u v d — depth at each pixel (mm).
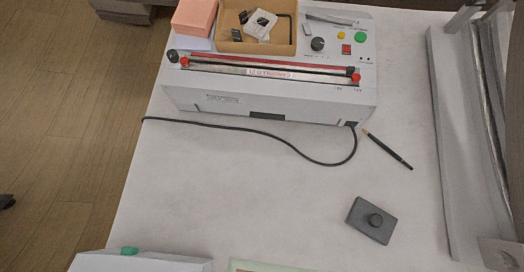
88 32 1836
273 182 600
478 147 601
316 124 638
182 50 560
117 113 1633
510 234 526
